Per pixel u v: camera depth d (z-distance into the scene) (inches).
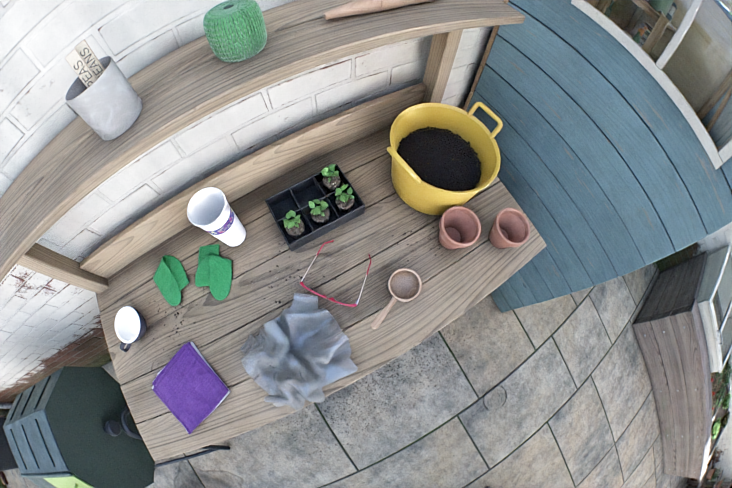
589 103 19.22
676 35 5.96
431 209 26.14
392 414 50.29
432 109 25.52
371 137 31.22
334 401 51.79
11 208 10.30
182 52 13.22
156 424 20.76
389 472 45.46
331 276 25.90
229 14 9.62
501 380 51.25
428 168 25.71
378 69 26.12
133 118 11.04
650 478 26.84
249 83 11.64
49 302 24.94
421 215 27.65
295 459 47.18
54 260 18.28
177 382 22.15
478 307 57.21
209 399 21.67
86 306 31.37
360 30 12.81
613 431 40.62
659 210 15.74
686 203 12.14
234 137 24.74
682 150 10.95
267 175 28.39
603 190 22.44
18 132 10.08
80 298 29.25
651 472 28.05
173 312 25.19
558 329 53.79
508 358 52.68
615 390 45.32
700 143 8.61
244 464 46.51
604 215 23.43
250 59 12.19
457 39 21.50
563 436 43.59
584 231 27.30
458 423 48.56
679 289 38.71
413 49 25.32
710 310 23.67
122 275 26.47
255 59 12.16
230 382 22.65
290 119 26.64
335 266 26.20
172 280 25.81
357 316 24.56
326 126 26.51
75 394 22.76
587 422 43.68
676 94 9.16
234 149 26.19
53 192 10.20
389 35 12.74
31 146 11.71
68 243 21.23
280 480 45.21
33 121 10.65
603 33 13.14
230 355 23.51
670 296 41.23
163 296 25.59
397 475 45.07
